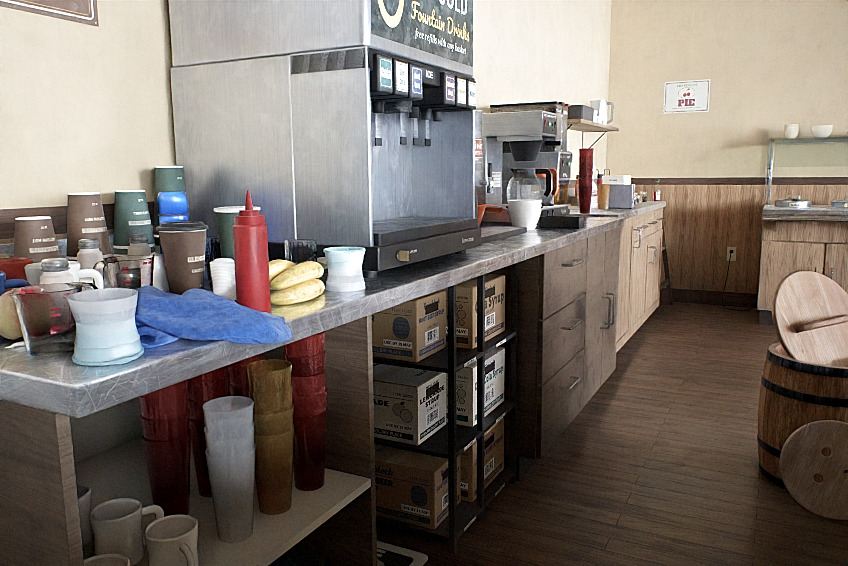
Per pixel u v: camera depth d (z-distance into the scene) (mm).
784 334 2429
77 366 852
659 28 5706
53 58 1458
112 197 1609
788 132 5128
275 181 1592
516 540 2137
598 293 3142
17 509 864
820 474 2355
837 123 5225
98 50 1552
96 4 1537
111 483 1442
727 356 4215
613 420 3154
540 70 4308
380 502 2183
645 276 4688
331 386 1467
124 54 1613
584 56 5204
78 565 838
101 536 1112
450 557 2046
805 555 2039
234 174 1646
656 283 5144
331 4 1454
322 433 1498
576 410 2913
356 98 1459
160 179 1592
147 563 1144
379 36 1472
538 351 2432
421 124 2022
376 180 1882
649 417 3188
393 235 1550
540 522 2245
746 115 5503
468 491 2277
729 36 5477
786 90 5349
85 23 1516
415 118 1836
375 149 1867
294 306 1223
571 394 2821
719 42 5516
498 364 2410
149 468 1514
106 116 1581
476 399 2248
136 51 1642
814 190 5360
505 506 2354
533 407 2470
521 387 2480
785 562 2004
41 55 1435
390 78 1497
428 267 1707
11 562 889
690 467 2649
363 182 1482
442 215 2034
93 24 1534
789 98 5348
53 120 1467
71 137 1507
